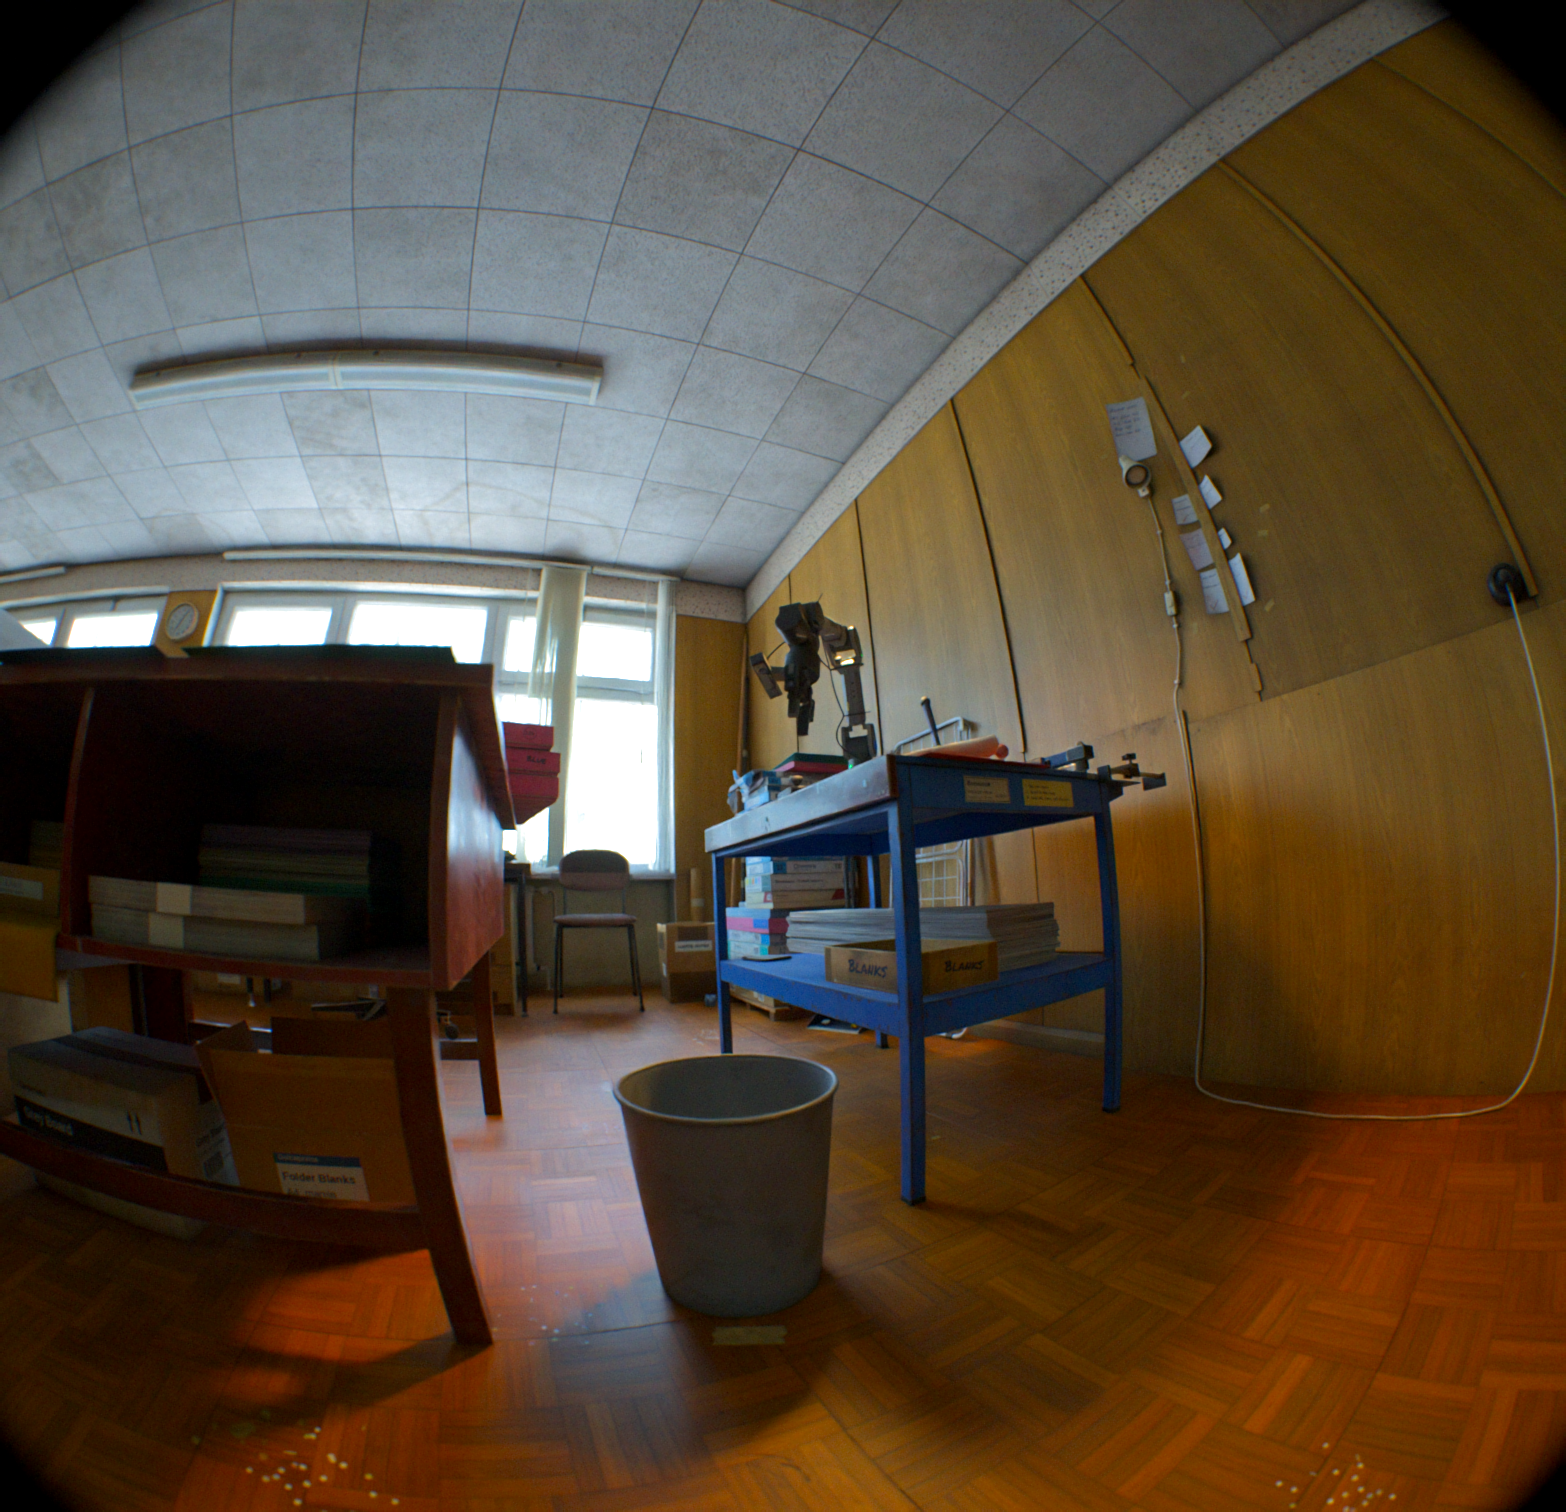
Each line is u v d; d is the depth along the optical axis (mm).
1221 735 1161
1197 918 1178
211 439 1671
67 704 324
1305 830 942
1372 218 409
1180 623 1264
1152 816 1335
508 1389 337
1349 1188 452
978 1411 323
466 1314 405
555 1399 338
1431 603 650
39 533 1385
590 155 1056
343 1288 417
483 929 830
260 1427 142
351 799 856
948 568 2148
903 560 2426
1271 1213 492
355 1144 576
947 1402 344
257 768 694
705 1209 531
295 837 634
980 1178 852
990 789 1000
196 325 1027
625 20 559
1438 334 425
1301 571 935
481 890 816
